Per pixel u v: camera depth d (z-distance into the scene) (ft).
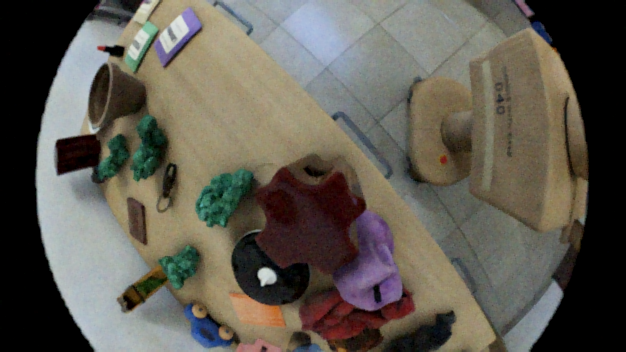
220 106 0.937
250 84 0.897
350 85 3.435
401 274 0.955
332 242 0.446
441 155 2.614
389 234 0.857
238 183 0.852
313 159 0.750
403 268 0.948
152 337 0.906
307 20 3.302
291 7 3.283
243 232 1.041
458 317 0.956
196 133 0.982
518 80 0.776
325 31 3.303
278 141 0.926
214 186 0.817
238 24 3.483
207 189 0.909
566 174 0.565
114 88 0.693
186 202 1.068
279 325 1.125
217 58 0.895
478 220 3.477
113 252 1.089
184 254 1.016
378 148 3.563
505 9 2.338
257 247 0.838
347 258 0.450
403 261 0.941
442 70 3.109
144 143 0.878
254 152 0.953
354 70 3.373
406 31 3.073
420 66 3.169
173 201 1.085
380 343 1.064
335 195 0.427
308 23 3.312
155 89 0.978
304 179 0.474
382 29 3.140
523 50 0.628
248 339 1.222
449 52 3.007
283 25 3.380
